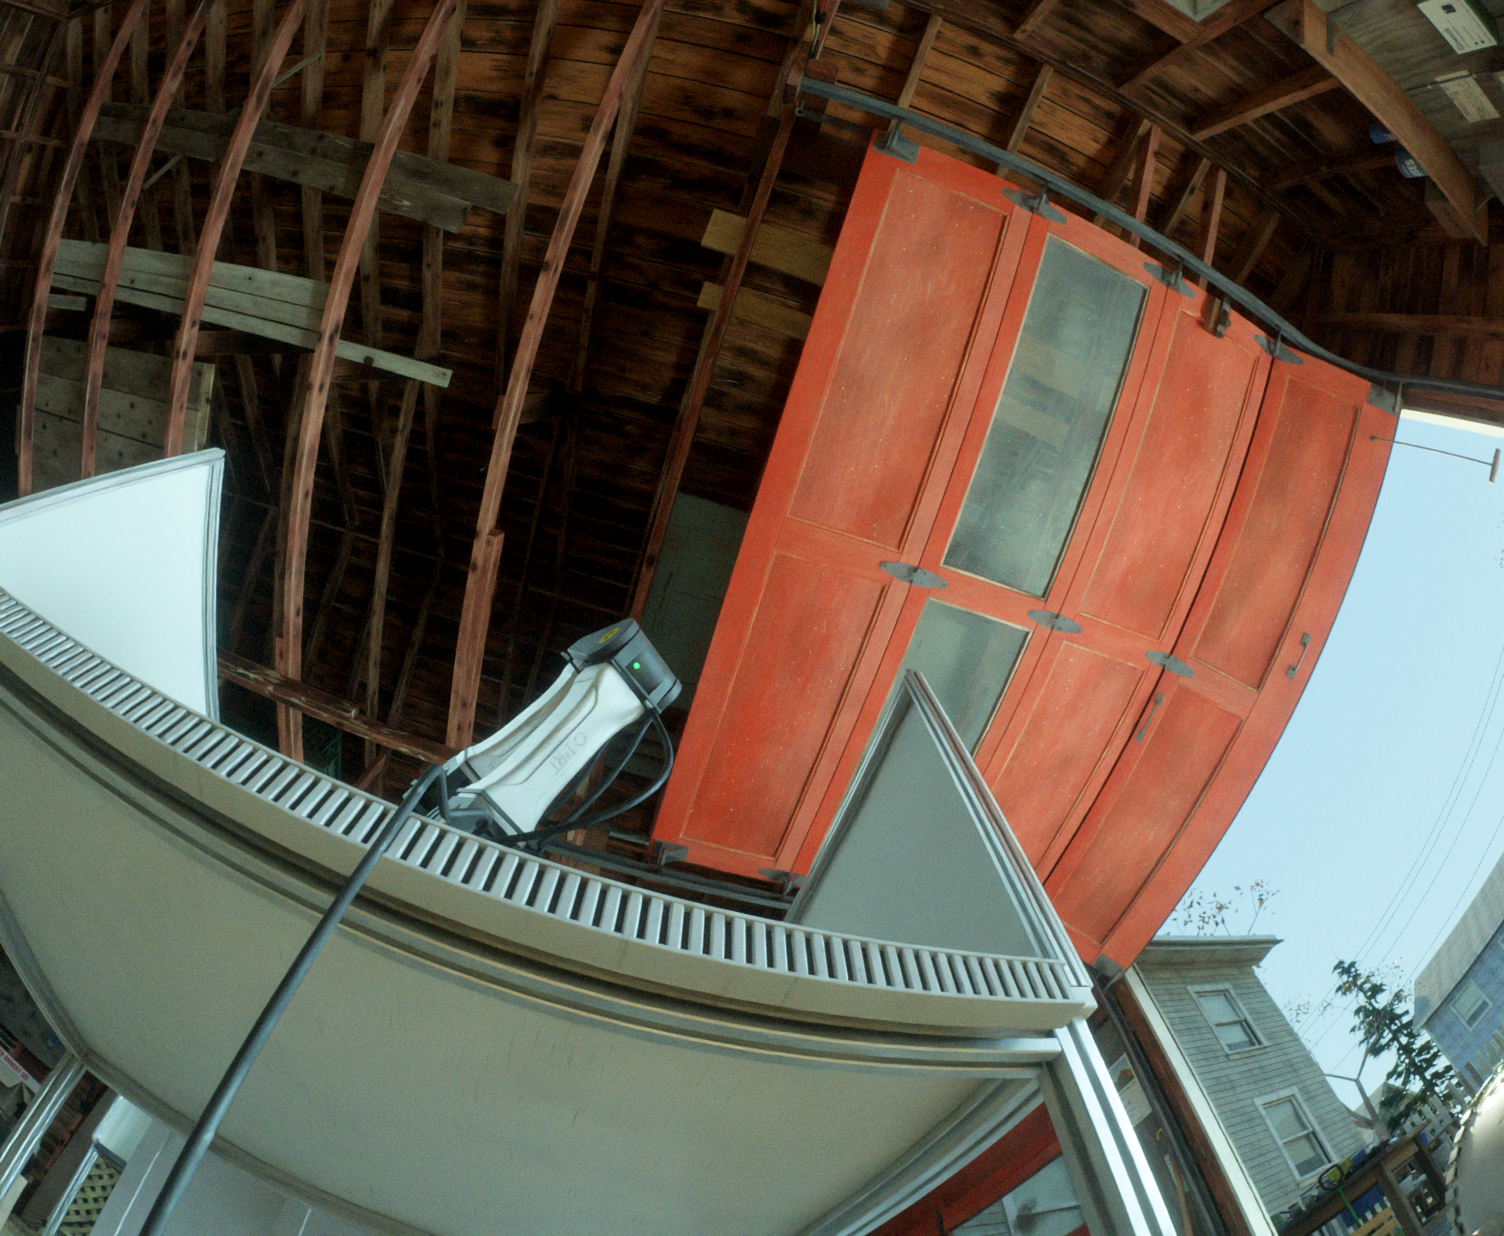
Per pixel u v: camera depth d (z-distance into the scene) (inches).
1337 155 51.20
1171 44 51.12
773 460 74.41
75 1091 72.52
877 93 81.68
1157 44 54.19
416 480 155.22
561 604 176.45
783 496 75.68
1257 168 68.15
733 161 93.13
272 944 14.56
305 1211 24.98
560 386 130.64
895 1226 103.27
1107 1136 10.98
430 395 129.58
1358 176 52.67
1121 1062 75.26
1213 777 77.36
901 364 71.33
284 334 81.56
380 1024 15.49
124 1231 14.46
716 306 83.28
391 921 12.14
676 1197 19.20
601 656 25.95
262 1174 21.76
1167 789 82.25
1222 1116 184.25
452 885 12.17
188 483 32.02
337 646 163.87
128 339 85.48
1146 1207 8.82
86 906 15.18
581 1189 19.19
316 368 80.20
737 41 77.40
